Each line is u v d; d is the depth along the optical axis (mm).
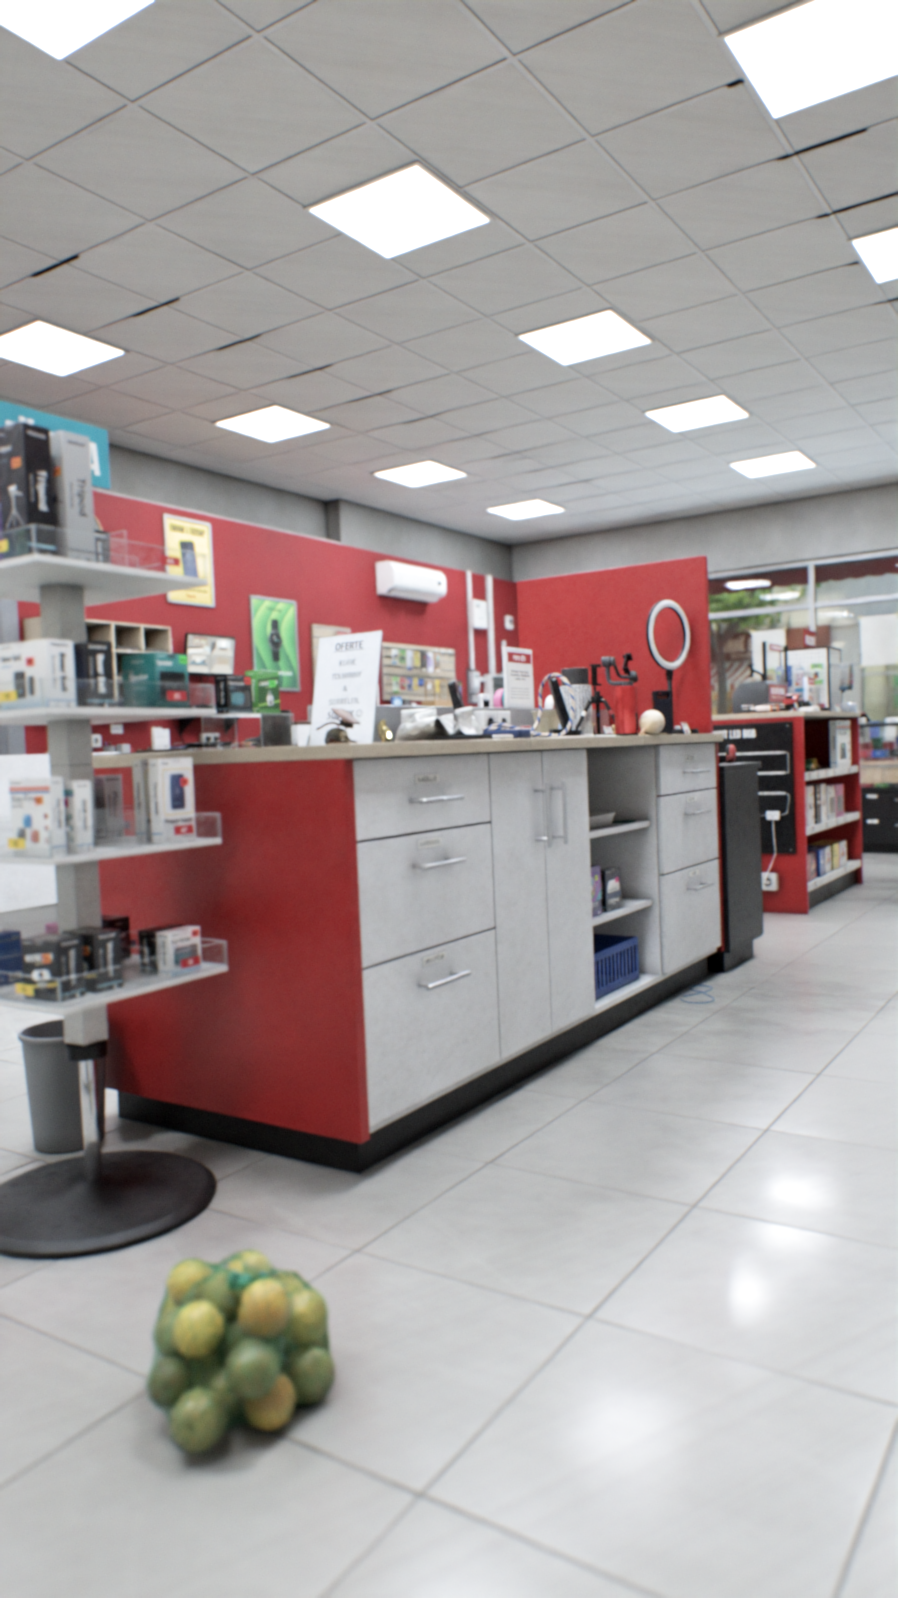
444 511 10387
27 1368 1564
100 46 3458
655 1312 1646
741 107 3936
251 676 2459
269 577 8690
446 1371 1513
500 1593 1111
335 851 2157
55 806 1879
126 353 6026
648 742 3363
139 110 3801
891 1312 1618
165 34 3414
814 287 5544
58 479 1930
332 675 2851
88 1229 1958
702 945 3804
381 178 4300
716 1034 3183
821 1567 1128
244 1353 1353
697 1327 1599
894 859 7371
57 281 5122
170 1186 2136
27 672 1882
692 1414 1393
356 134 4008
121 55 3507
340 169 4243
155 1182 2154
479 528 11258
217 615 8202
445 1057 2425
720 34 3515
